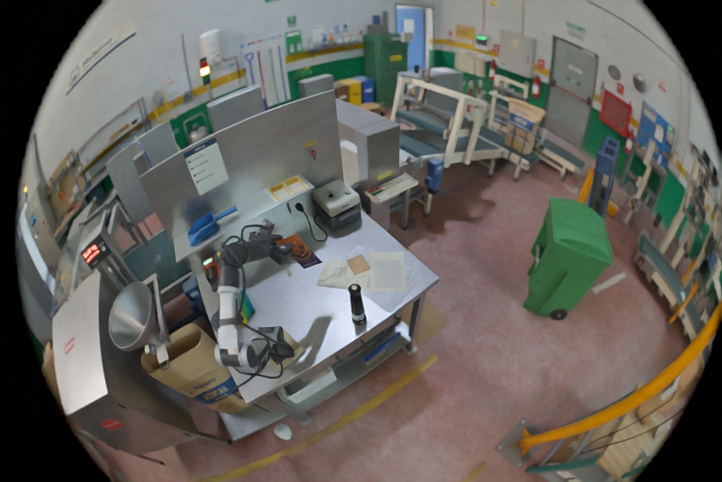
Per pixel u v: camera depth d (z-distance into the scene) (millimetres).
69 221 1905
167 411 832
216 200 1080
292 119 1103
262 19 2878
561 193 2968
